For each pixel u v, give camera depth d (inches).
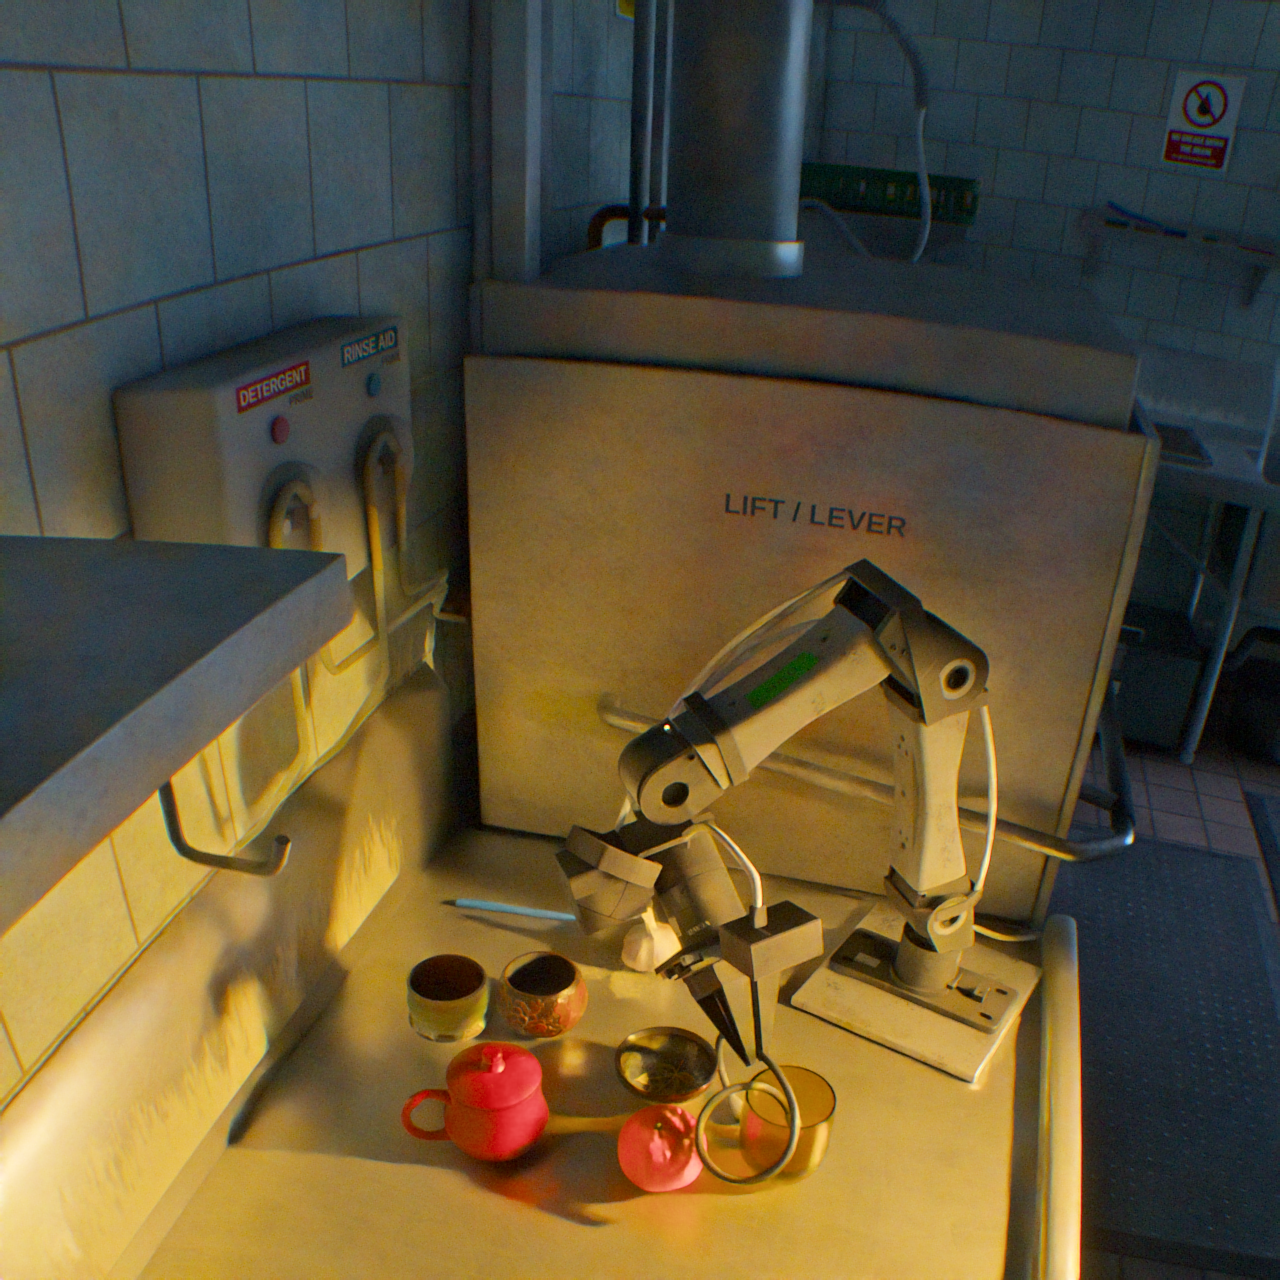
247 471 29.85
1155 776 134.68
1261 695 135.13
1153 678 133.67
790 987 49.01
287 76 30.89
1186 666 131.51
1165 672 132.76
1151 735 138.09
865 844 52.47
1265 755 139.51
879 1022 46.74
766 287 44.12
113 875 33.62
